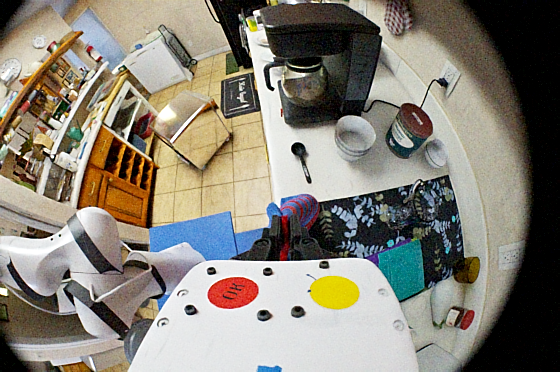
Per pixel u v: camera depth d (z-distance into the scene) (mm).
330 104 472
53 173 945
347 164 441
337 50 266
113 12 1268
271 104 584
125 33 1729
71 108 1039
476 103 137
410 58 353
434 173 340
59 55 754
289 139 516
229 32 1548
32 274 107
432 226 297
